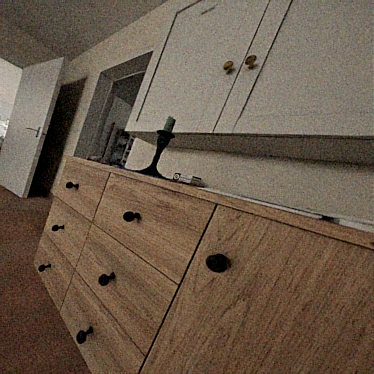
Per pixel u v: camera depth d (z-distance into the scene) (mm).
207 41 556
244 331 207
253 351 199
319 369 166
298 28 400
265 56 429
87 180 496
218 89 497
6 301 529
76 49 1745
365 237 152
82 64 1746
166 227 301
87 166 508
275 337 189
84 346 394
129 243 352
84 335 362
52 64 1453
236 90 463
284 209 224
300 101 377
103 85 1535
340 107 335
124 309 334
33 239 911
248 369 200
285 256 194
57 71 1401
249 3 485
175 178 655
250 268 213
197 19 596
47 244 605
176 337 260
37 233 983
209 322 234
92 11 1250
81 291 433
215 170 701
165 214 306
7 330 449
